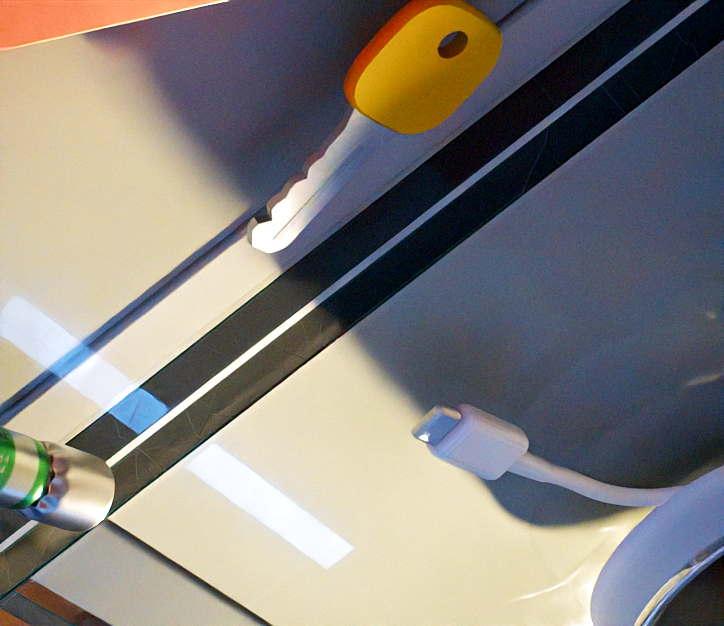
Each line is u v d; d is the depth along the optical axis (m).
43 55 0.311
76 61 0.315
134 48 0.318
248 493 0.407
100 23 0.260
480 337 0.406
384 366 0.399
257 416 0.392
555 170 0.382
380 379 0.401
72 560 0.402
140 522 0.398
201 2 0.265
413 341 0.398
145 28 0.316
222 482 0.401
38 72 0.313
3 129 0.317
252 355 0.378
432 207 0.372
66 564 0.402
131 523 0.397
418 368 0.404
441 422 0.392
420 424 0.392
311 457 0.408
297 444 0.403
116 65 0.319
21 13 0.254
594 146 0.382
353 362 0.394
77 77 0.317
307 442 0.404
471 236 0.384
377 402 0.406
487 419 0.399
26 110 0.317
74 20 0.258
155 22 0.316
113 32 0.314
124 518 0.395
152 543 0.404
